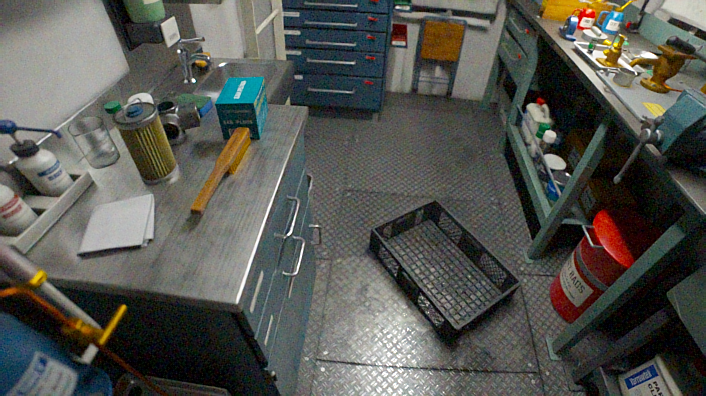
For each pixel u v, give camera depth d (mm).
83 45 734
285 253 895
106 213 623
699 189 802
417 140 2419
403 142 2391
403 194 2031
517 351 1396
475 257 1682
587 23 1657
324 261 1673
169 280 545
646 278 965
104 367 876
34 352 385
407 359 1358
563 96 2683
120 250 578
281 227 833
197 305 542
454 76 2642
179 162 755
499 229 1881
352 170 2154
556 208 1505
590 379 1315
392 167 2196
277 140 830
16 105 608
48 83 662
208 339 671
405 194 2032
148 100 838
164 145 674
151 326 657
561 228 1910
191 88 1093
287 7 1975
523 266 1712
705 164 838
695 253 1419
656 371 984
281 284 873
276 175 742
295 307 1079
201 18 1234
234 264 578
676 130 792
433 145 2389
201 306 543
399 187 2071
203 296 531
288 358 1014
